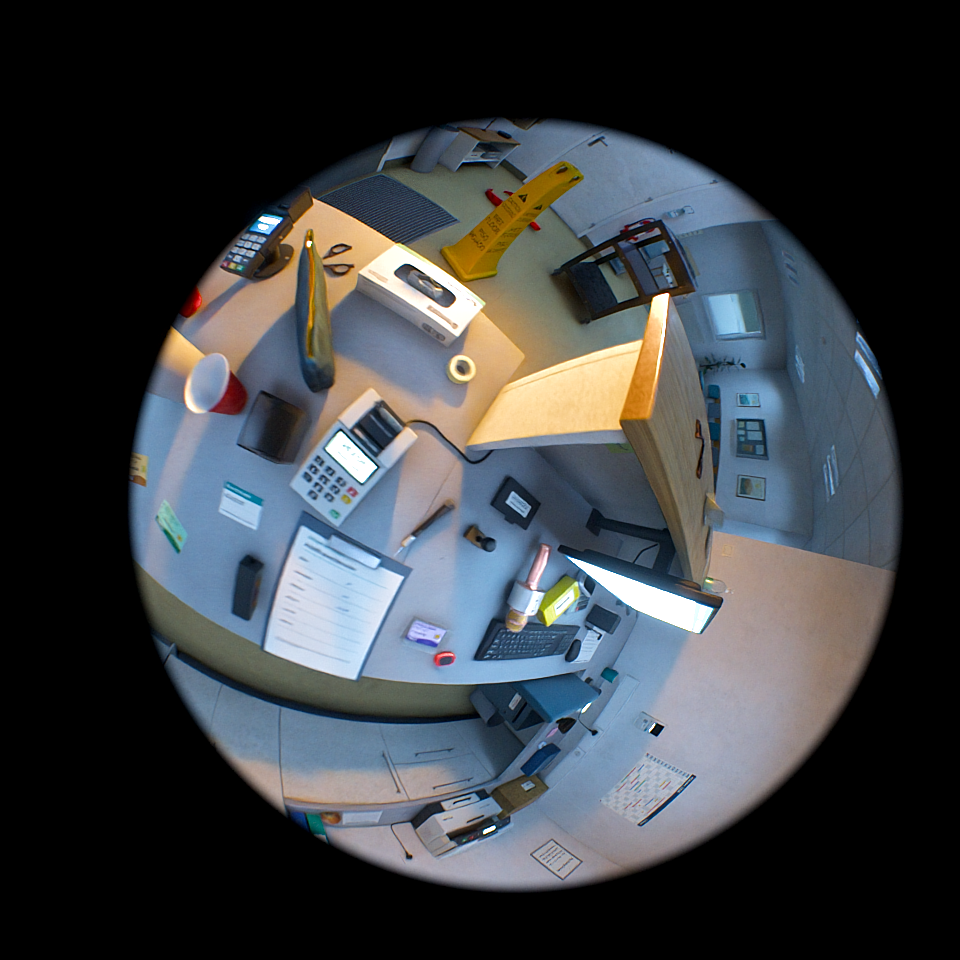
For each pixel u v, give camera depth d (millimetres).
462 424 434
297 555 272
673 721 811
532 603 519
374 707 1000
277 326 175
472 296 337
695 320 2973
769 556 882
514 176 797
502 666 608
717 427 3244
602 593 907
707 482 421
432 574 440
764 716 422
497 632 544
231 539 189
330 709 801
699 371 3749
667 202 594
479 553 503
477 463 463
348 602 334
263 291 123
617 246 864
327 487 271
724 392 3424
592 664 1038
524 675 684
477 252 801
